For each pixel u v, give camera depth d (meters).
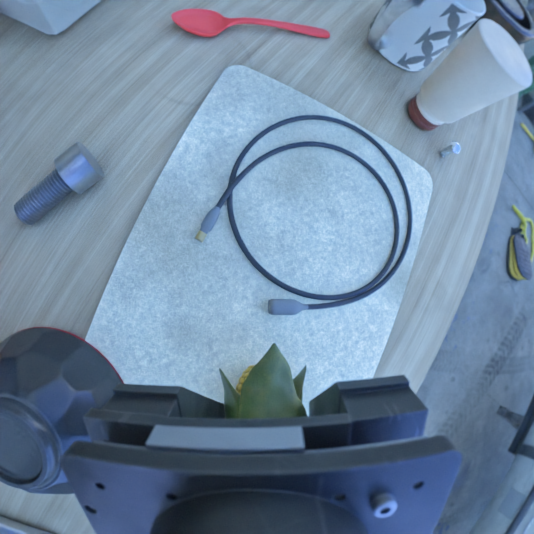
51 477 0.120
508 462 1.388
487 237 1.373
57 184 0.161
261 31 0.214
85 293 0.181
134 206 0.190
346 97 0.225
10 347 0.146
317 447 0.070
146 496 0.057
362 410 0.077
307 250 0.207
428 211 0.234
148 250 0.187
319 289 0.207
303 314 0.204
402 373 0.222
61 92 0.181
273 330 0.200
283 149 0.203
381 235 0.219
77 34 0.184
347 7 0.234
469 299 1.323
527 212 1.476
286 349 0.201
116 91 0.190
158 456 0.059
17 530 0.148
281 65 0.215
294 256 0.205
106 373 0.168
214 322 0.193
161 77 0.196
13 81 0.173
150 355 0.184
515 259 1.345
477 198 0.249
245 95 0.204
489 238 1.376
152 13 0.196
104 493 0.059
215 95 0.200
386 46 0.220
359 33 0.234
